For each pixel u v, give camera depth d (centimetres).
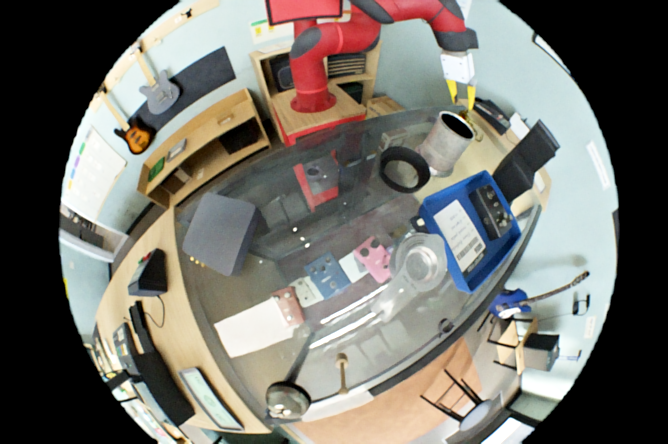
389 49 87.1
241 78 96.5
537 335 49.6
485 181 32.1
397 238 77.7
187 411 11.7
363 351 102.3
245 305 47.3
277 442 63.3
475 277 26.0
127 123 40.5
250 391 23.1
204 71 66.3
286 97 64.3
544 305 57.0
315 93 53.1
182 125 96.6
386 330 107.1
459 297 112.7
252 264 71.4
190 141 105.6
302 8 18.2
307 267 48.5
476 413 35.8
